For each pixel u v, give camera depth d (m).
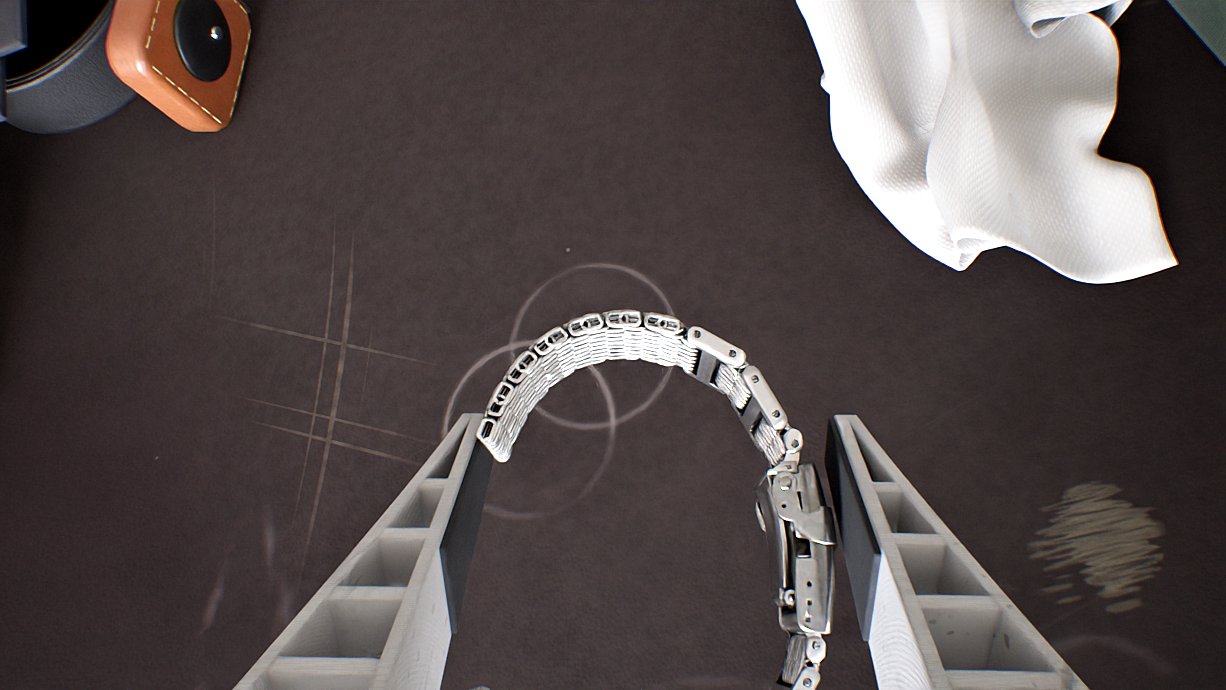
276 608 0.349
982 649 0.128
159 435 0.382
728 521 0.320
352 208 0.390
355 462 0.358
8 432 0.399
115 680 0.356
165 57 0.373
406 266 0.376
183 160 0.418
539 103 0.383
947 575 0.138
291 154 0.405
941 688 0.112
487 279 0.366
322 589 0.131
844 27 0.329
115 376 0.395
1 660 0.370
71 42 0.454
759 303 0.338
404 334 0.368
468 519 0.158
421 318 0.368
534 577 0.330
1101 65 0.327
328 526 0.353
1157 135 0.321
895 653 0.129
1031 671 0.119
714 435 0.329
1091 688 0.281
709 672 0.308
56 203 0.428
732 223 0.349
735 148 0.357
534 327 0.356
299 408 0.370
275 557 0.355
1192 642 0.279
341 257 0.385
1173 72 0.326
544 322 0.356
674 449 0.331
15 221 0.431
